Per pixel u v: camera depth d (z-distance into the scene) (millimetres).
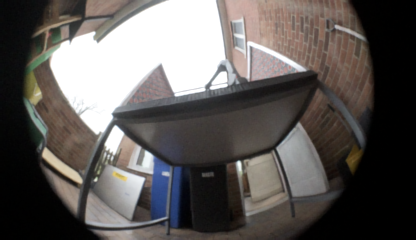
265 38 1440
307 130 721
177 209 515
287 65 504
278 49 1184
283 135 569
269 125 448
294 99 340
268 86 272
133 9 1113
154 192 674
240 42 3013
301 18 514
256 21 1502
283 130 520
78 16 218
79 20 271
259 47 797
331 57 306
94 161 182
